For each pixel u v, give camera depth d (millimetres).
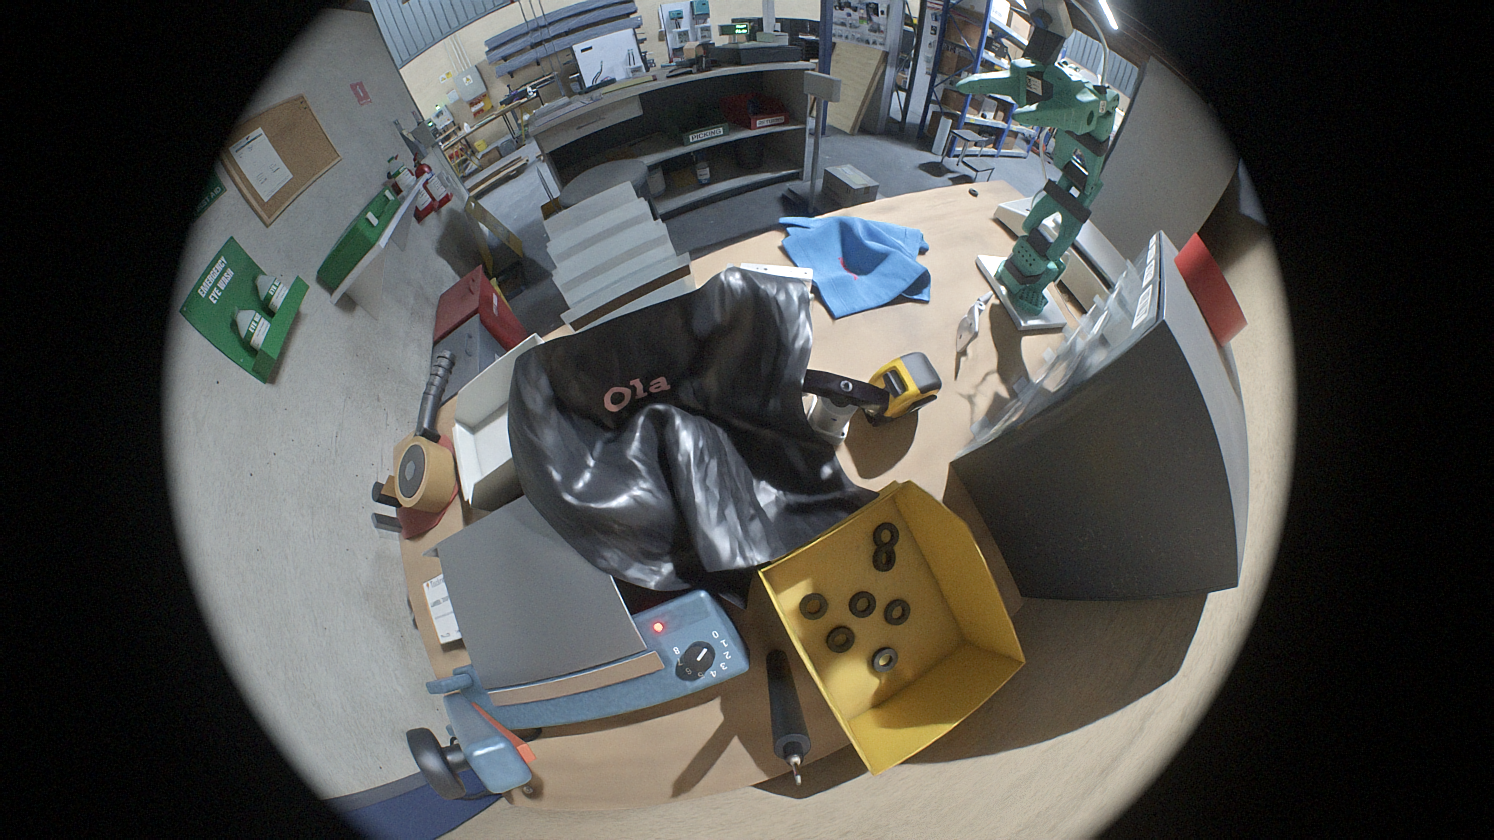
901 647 227
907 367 268
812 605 257
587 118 1067
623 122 1519
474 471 318
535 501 235
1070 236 211
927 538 245
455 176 1572
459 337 992
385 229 523
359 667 198
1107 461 113
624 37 2978
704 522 238
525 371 218
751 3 3583
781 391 269
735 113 1562
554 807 143
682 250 1746
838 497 264
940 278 404
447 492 314
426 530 306
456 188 1574
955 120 1985
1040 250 264
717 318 275
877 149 2277
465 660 235
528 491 234
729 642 205
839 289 392
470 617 210
